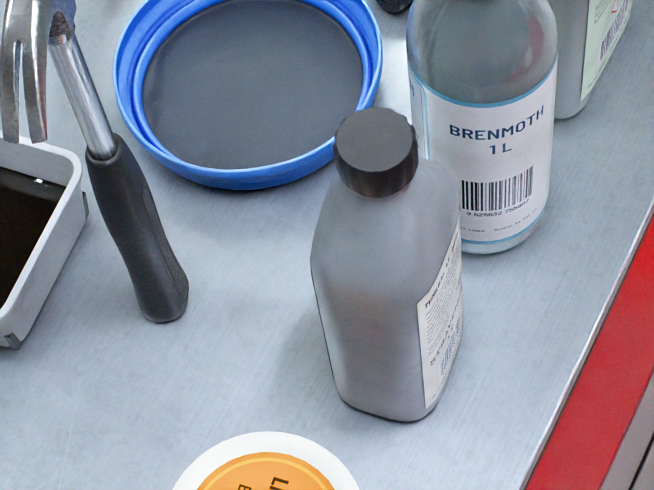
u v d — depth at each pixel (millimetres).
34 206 931
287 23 1011
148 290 873
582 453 1579
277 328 902
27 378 900
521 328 887
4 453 877
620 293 1669
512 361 877
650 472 1769
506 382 871
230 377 888
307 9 1017
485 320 892
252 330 903
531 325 887
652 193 924
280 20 1013
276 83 985
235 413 877
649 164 935
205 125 975
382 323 747
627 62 975
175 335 906
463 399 868
